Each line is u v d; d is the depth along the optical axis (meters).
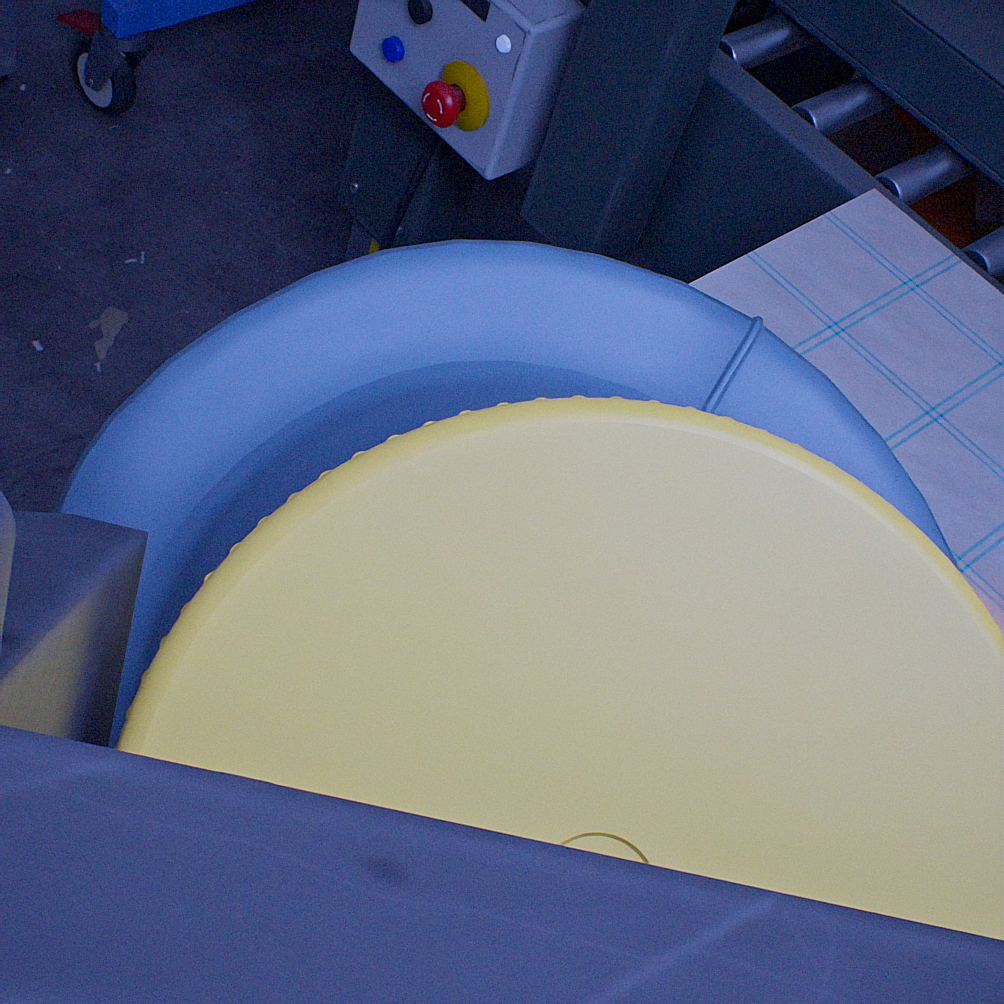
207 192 2.134
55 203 2.054
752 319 0.140
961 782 0.073
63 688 0.062
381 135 1.624
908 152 2.375
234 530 0.110
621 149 1.299
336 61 2.372
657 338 0.137
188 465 0.131
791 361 0.139
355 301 0.134
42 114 2.151
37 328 1.919
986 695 0.073
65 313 1.945
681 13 1.197
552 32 1.325
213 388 0.131
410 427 0.104
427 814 0.072
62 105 2.171
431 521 0.072
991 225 1.613
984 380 1.023
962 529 0.936
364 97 1.619
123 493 0.130
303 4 2.438
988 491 0.961
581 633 0.072
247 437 0.131
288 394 0.133
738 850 0.073
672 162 1.350
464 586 0.072
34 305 1.941
